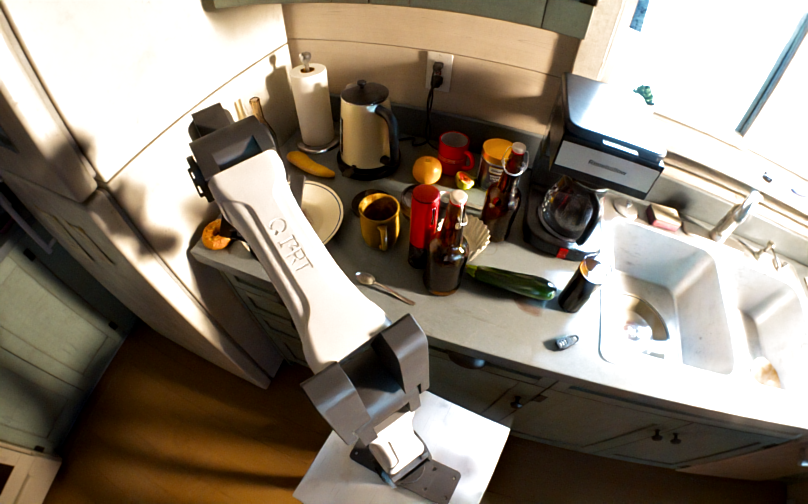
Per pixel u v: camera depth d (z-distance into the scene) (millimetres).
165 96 576
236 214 251
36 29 287
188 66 601
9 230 819
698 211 829
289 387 1452
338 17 813
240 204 252
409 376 254
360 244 776
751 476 916
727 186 732
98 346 1324
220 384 1442
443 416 623
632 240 870
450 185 897
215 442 1280
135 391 1382
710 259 768
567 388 719
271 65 857
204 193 293
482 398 982
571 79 637
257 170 264
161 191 648
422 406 635
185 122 652
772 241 705
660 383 566
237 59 729
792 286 694
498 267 740
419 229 635
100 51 405
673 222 790
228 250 764
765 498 964
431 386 1042
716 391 541
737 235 816
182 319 854
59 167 409
